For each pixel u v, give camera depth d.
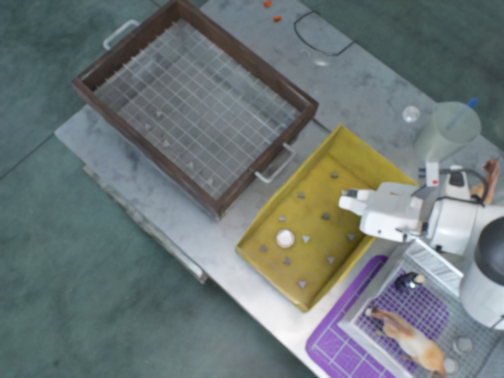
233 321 1.752
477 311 0.563
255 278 0.966
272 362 1.710
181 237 0.988
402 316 0.952
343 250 0.991
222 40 0.969
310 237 0.997
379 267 0.984
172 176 0.878
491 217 0.595
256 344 1.728
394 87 1.139
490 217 0.595
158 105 1.076
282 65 1.144
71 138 1.052
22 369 1.661
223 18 1.183
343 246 0.994
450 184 0.638
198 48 1.062
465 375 0.922
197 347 1.714
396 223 0.583
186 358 1.700
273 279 0.893
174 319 1.744
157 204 1.009
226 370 1.693
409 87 1.141
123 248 1.824
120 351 1.697
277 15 1.194
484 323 0.570
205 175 1.024
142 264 1.807
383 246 1.002
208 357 1.705
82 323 1.723
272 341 1.734
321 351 0.921
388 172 0.935
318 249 0.989
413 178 1.060
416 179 1.059
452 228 0.604
